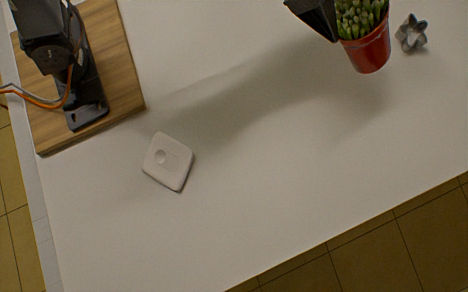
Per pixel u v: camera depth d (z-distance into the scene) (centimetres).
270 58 63.3
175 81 62.9
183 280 57.3
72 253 58.3
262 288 131.4
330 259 132.7
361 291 130.7
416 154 60.0
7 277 133.6
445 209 135.1
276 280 131.8
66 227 59.0
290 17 64.6
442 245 132.9
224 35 64.2
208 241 58.2
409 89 61.9
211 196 59.4
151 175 58.7
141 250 58.2
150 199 59.5
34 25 44.2
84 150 61.1
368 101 61.7
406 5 64.6
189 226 58.7
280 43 63.7
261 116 61.6
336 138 60.7
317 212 58.7
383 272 131.7
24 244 135.5
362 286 131.0
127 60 61.8
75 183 60.2
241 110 61.8
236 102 62.1
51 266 58.3
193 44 64.0
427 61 62.7
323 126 61.1
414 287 130.6
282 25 64.3
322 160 60.1
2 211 137.7
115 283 57.4
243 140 60.9
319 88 62.2
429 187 59.1
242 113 61.7
